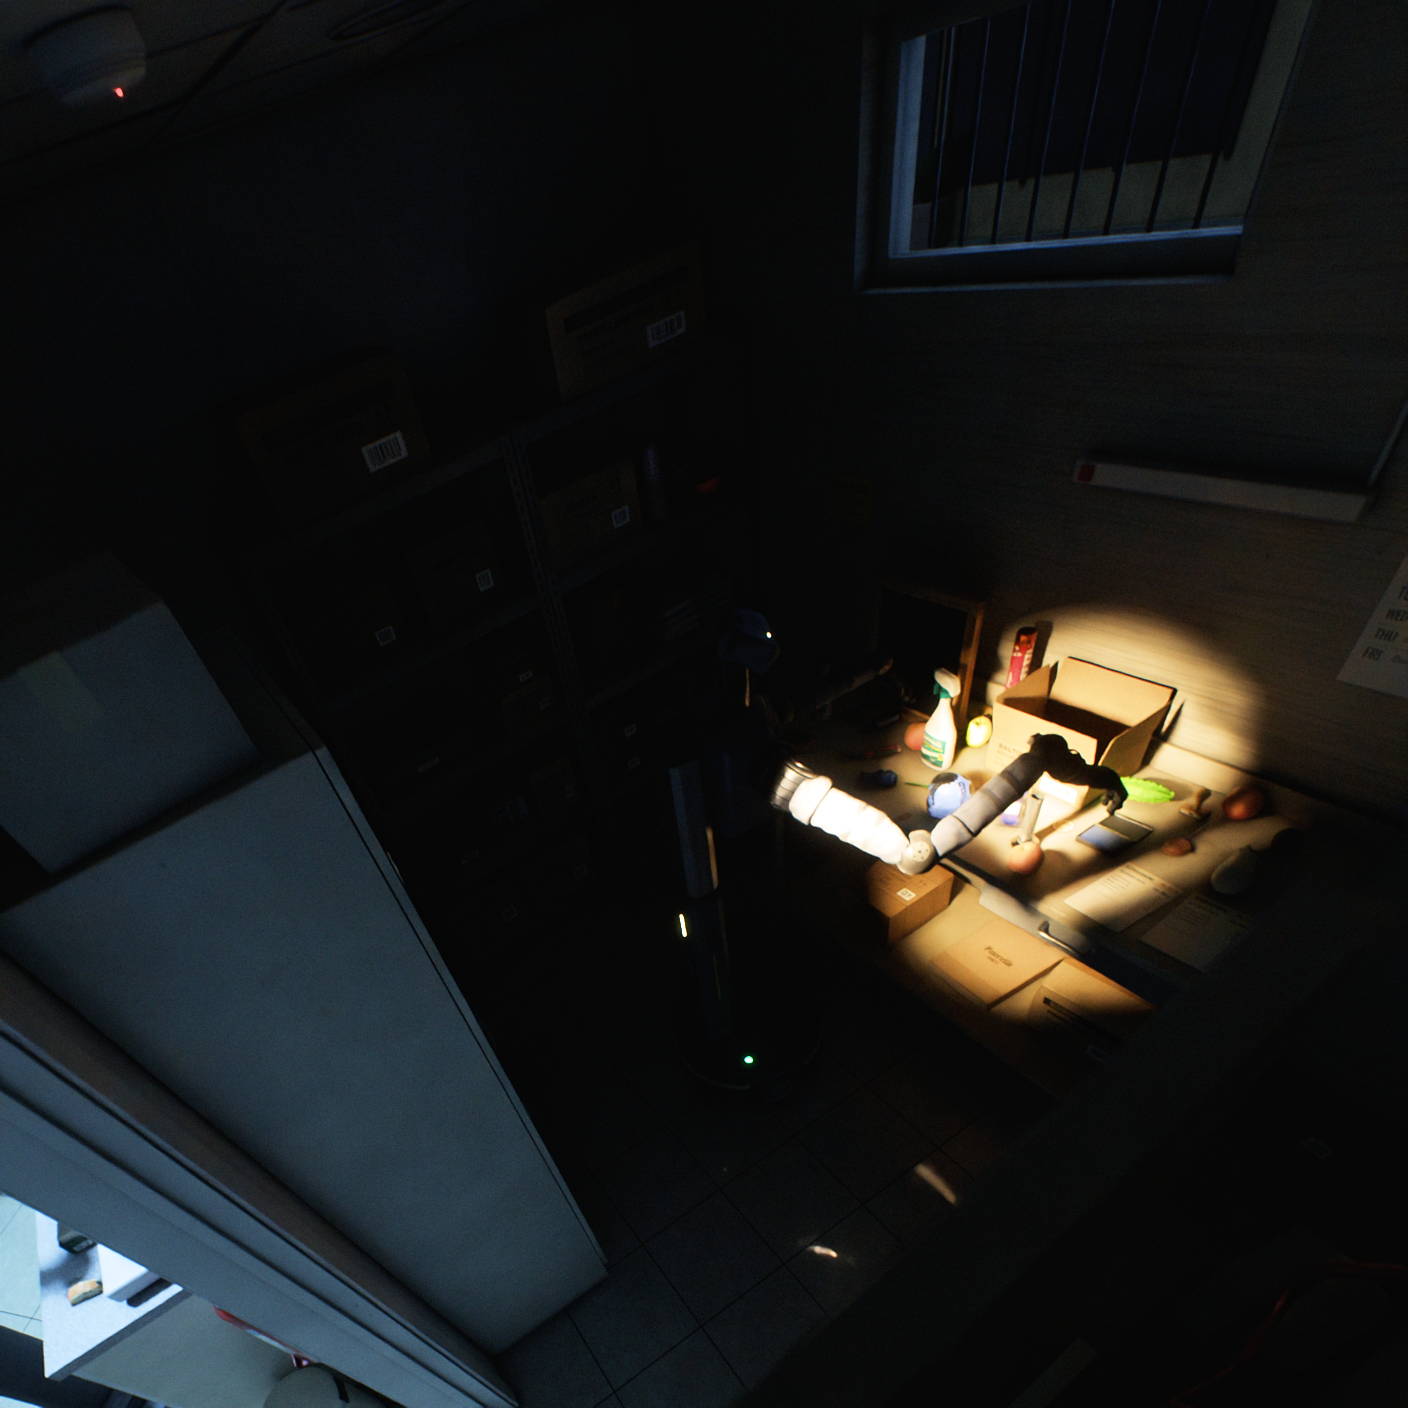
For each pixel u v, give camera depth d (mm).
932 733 2148
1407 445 1340
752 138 2034
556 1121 2861
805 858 3206
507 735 2827
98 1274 1805
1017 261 1738
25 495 2063
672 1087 2832
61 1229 1836
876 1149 2493
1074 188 1655
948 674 2027
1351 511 1410
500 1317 2216
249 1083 1228
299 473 2029
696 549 3162
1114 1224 473
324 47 1312
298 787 982
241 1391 2098
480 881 3258
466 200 2168
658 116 2235
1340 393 1375
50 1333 1734
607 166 2285
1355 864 1684
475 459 2186
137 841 921
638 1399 2195
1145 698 1920
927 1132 2488
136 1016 1056
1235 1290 1653
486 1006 3323
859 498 2353
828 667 2348
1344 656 1569
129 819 927
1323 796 1735
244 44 1045
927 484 2142
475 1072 1502
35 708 813
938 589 2071
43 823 877
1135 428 1662
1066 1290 616
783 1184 2494
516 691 2734
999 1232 319
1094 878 1831
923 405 2031
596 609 2753
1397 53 1138
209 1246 1153
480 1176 1728
